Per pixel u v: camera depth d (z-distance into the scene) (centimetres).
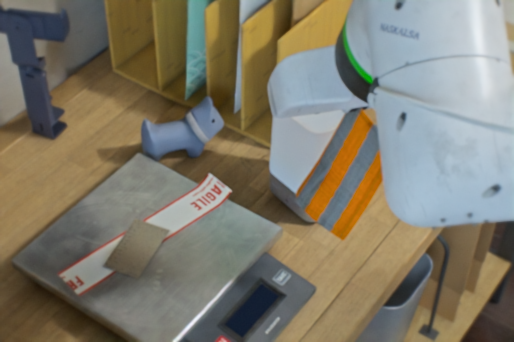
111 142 141.1
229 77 144.3
